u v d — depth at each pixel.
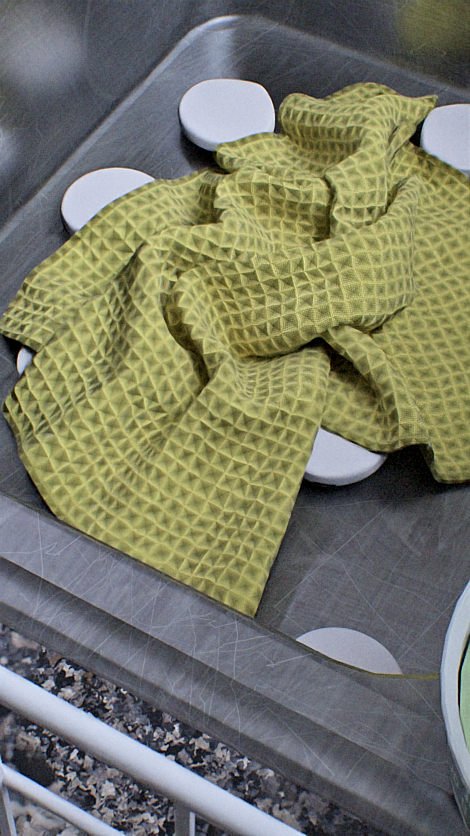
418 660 0.606
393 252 0.683
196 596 0.428
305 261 0.675
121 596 0.428
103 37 0.783
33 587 0.429
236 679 0.412
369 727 0.402
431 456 0.641
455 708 0.363
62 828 0.387
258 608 0.621
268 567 0.619
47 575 0.433
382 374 0.650
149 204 0.743
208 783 0.265
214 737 0.403
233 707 0.404
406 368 0.697
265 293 0.683
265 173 0.742
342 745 0.398
